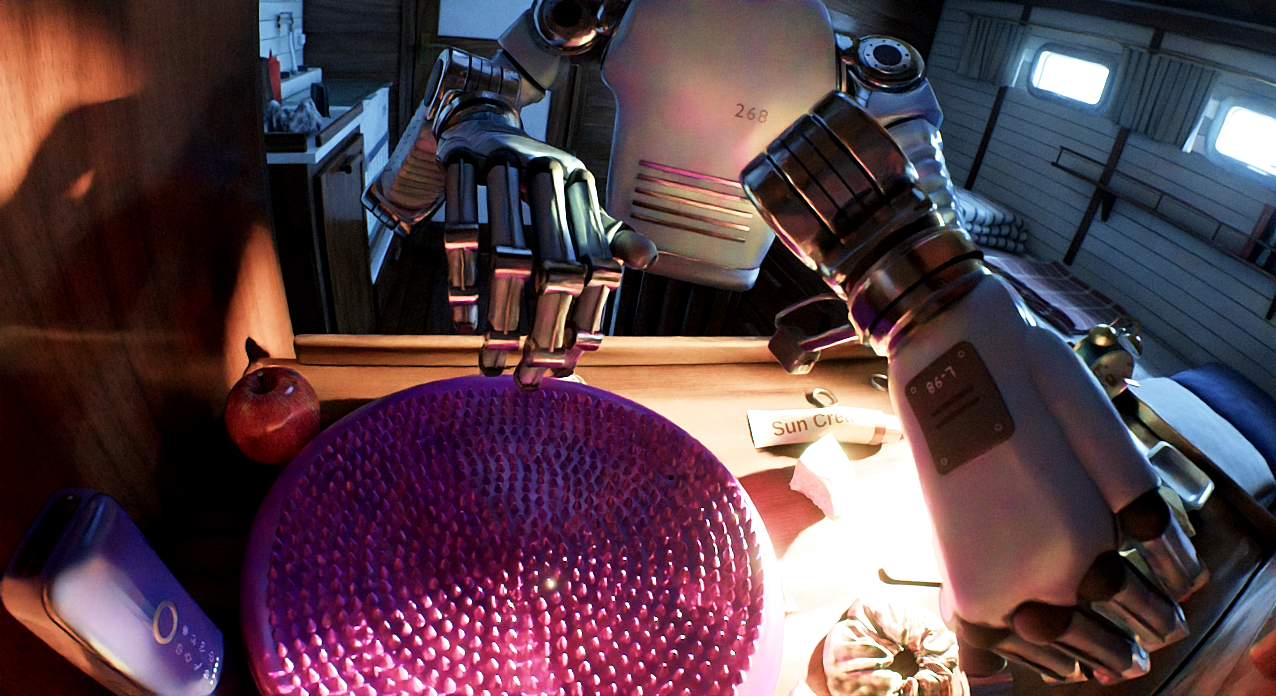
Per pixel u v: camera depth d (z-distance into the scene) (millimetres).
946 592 153
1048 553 120
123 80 211
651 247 265
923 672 270
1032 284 1534
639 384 517
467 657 236
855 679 270
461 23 2017
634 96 574
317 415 346
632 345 524
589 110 2367
